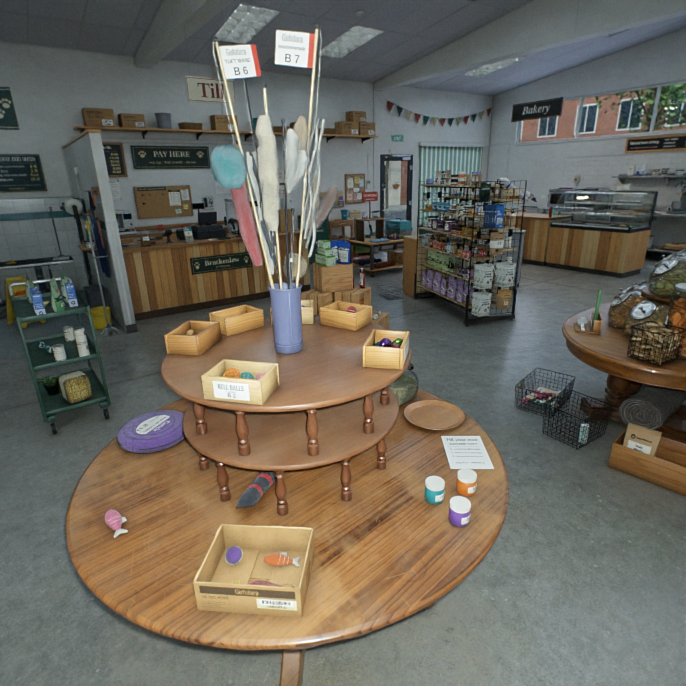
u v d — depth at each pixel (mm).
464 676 1667
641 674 1660
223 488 1439
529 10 6715
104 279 6115
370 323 1822
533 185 11377
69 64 6789
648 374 2393
